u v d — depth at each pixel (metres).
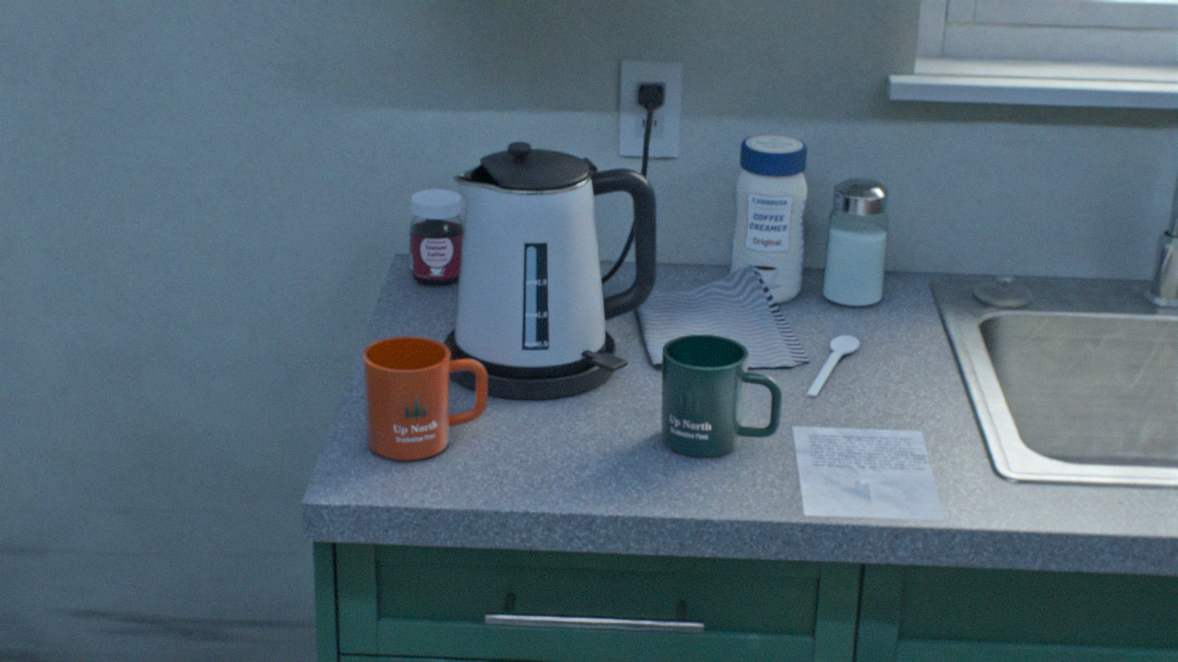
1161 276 2.124
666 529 1.670
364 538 1.686
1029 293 2.147
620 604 1.759
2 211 2.244
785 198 2.073
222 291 2.274
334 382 2.316
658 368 1.950
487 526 1.676
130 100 2.182
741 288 2.116
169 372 2.320
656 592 1.752
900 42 2.117
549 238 1.836
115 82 2.174
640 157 2.184
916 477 1.743
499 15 2.123
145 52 2.158
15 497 2.400
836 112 2.153
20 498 2.401
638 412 1.858
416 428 1.735
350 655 1.786
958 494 1.715
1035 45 2.183
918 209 2.195
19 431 2.362
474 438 1.798
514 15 2.123
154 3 2.134
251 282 2.267
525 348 1.866
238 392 2.327
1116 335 2.115
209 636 2.473
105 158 2.211
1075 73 2.138
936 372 1.961
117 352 2.312
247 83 2.168
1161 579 1.715
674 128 2.163
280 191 2.219
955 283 2.186
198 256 2.257
